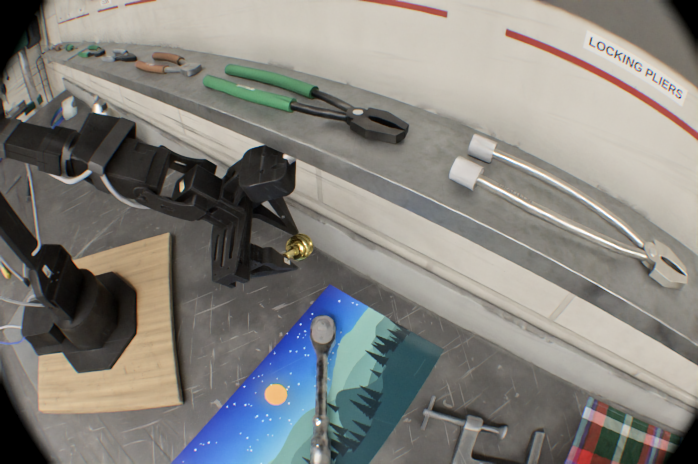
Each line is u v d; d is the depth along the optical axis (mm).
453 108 316
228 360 502
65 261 415
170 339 497
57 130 251
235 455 399
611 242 210
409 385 484
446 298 524
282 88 363
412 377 492
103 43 657
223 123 328
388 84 340
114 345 466
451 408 460
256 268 403
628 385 386
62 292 393
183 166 340
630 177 239
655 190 226
